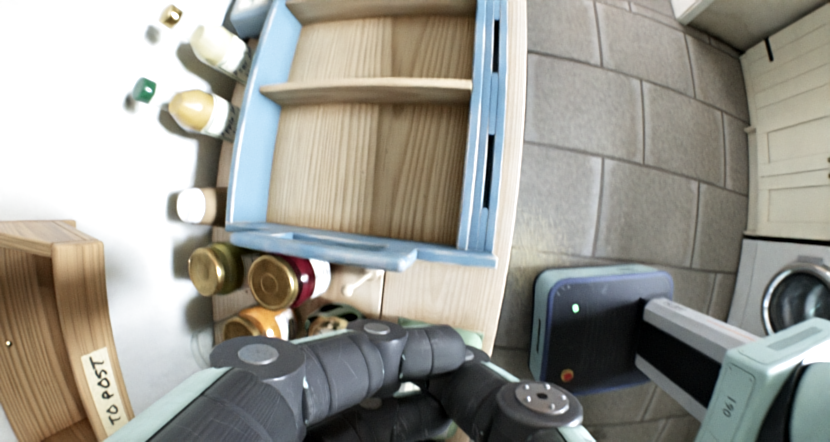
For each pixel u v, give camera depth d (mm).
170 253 318
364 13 324
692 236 985
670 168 992
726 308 956
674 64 954
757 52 716
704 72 925
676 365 563
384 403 87
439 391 95
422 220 336
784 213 658
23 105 88
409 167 335
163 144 281
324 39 343
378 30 334
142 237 266
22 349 90
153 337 280
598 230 1053
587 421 1073
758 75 752
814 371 118
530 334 1015
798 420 107
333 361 63
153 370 271
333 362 62
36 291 114
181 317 339
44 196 127
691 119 960
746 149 907
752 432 153
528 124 1070
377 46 335
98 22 133
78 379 93
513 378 85
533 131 1069
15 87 76
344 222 347
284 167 356
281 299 270
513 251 1098
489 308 344
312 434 63
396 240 322
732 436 171
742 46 815
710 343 451
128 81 200
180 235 336
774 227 712
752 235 869
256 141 317
